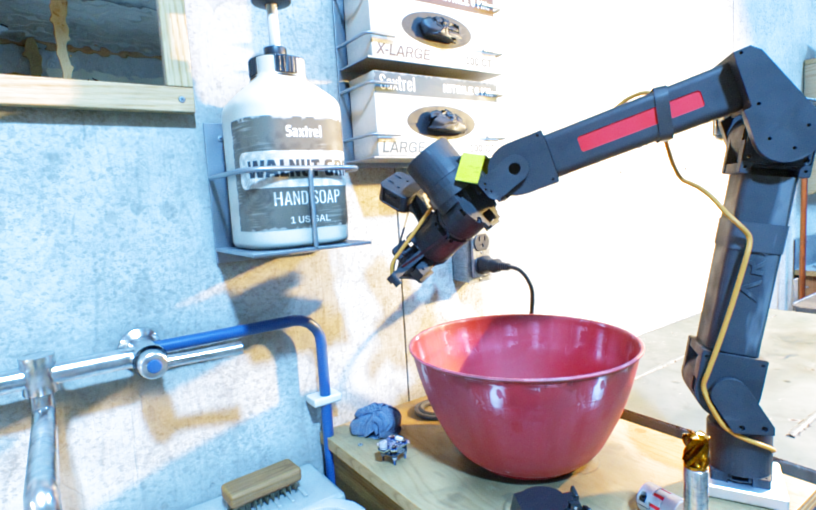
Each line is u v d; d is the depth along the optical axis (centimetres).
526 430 53.0
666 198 130.1
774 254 50.2
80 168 57.4
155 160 61.8
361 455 67.8
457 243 62.7
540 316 76.6
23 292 55.0
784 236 49.8
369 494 66.1
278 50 60.5
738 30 148.4
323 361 72.5
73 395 58.1
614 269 118.4
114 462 60.8
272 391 71.8
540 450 54.2
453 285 90.2
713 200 52.0
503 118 95.2
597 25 110.2
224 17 65.6
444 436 71.8
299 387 74.1
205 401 66.6
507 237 97.4
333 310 76.7
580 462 56.7
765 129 47.9
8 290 54.2
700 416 71.6
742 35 150.0
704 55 137.7
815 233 193.4
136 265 61.1
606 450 65.1
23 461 55.7
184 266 64.3
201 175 64.9
